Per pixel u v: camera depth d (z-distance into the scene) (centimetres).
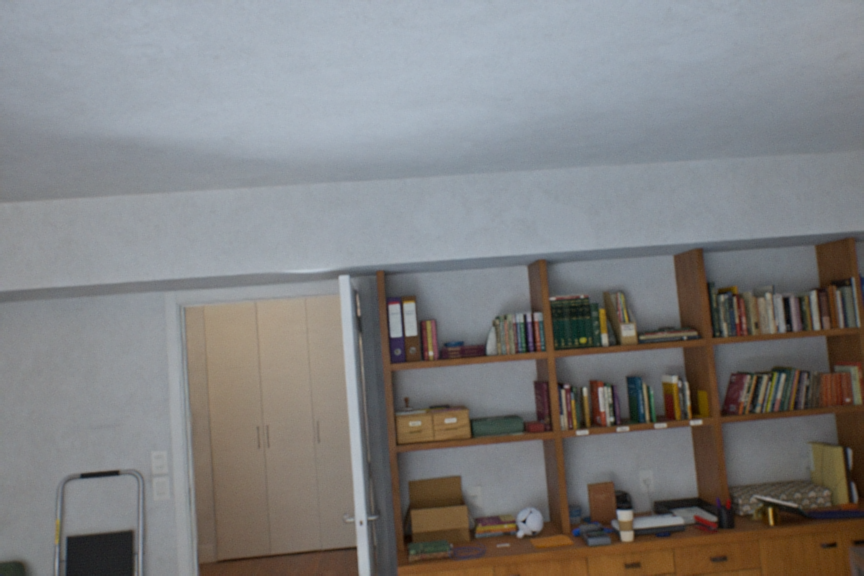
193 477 412.6
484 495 410.8
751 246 414.1
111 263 350.1
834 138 350.1
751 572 362.4
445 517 380.6
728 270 431.0
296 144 289.7
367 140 291.9
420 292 417.4
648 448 419.3
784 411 394.8
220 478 660.6
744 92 268.1
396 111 258.7
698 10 194.6
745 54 229.7
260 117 253.6
